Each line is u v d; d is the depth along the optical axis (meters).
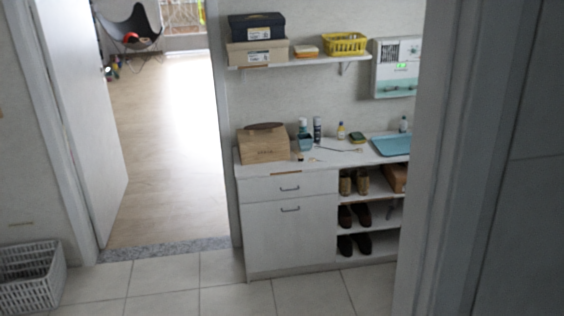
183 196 3.760
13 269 2.890
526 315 0.888
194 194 3.781
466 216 0.733
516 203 0.741
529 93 0.644
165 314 2.655
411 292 0.887
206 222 3.435
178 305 2.714
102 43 7.029
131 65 7.086
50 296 2.646
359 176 2.687
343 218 2.785
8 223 2.803
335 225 2.714
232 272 2.950
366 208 2.967
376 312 2.617
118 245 3.227
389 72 2.606
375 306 2.657
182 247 3.187
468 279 0.822
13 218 2.794
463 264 0.785
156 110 5.421
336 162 2.555
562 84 0.646
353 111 2.807
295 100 2.712
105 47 7.193
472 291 0.839
